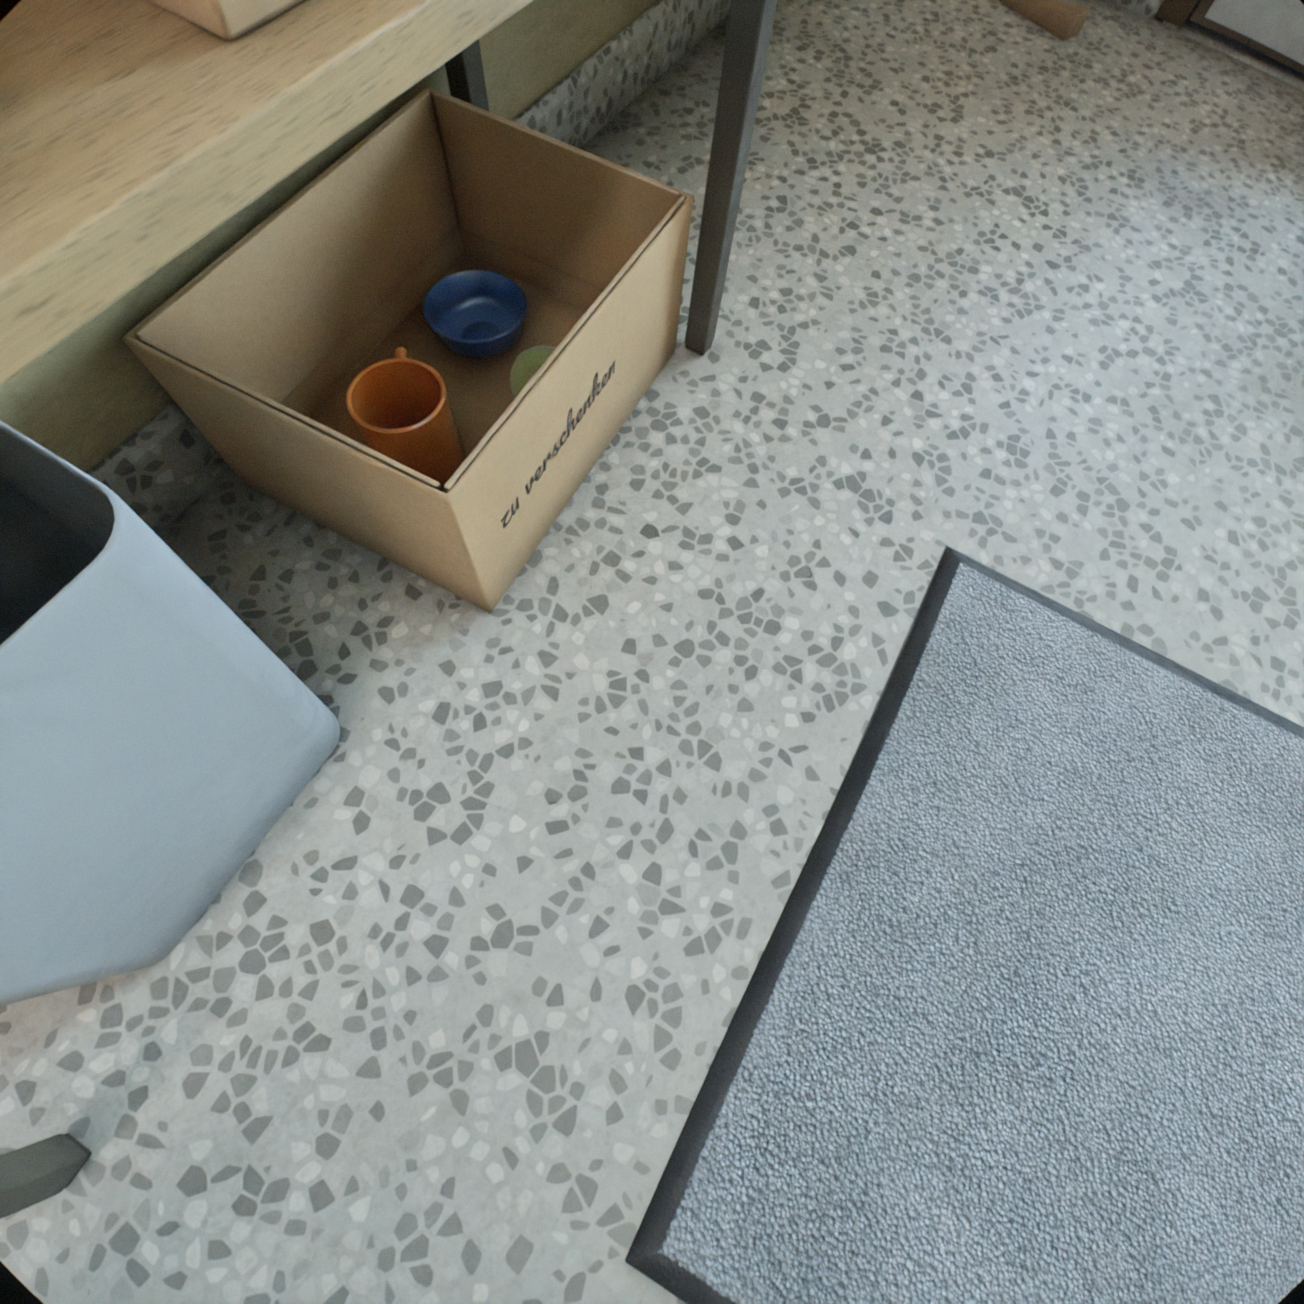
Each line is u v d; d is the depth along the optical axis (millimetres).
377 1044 443
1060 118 943
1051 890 512
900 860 512
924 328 751
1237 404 746
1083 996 484
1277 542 673
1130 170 908
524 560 586
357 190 553
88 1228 393
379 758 517
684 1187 421
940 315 762
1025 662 588
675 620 583
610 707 548
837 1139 437
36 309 167
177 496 573
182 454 557
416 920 475
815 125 886
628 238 604
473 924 477
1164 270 829
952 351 740
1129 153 924
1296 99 1034
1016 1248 422
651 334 612
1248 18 1033
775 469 656
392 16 213
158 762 332
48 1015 434
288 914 469
